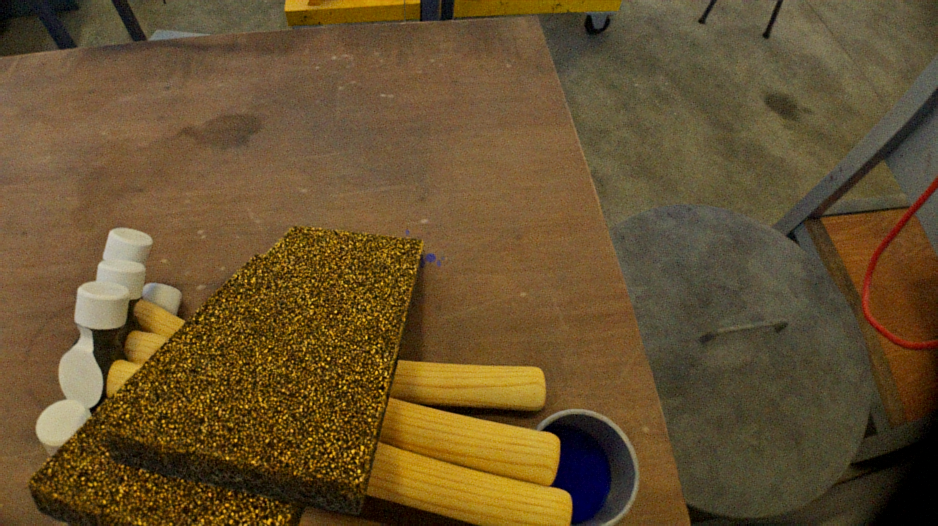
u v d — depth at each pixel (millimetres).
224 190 480
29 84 573
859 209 1245
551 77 566
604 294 416
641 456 343
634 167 1577
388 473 267
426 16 1072
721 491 563
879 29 2026
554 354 388
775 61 1875
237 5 2083
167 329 350
